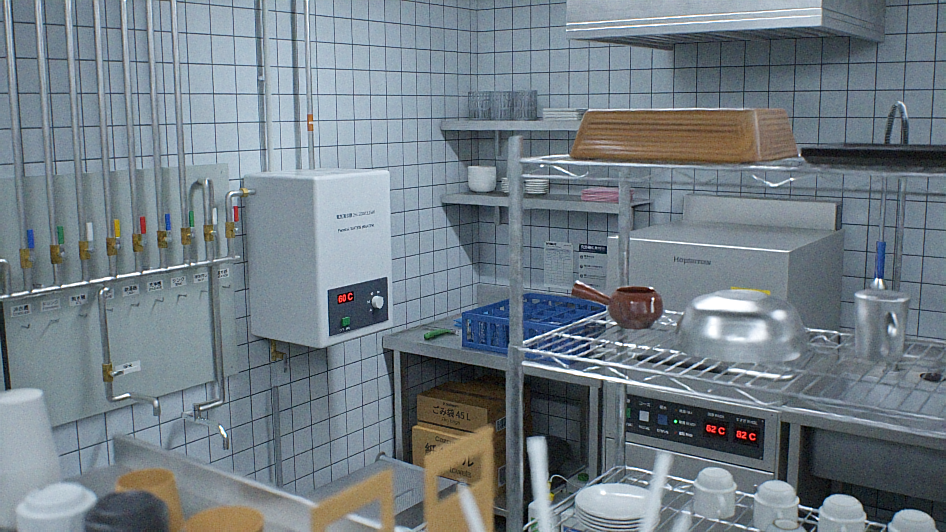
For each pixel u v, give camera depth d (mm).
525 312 3902
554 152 4110
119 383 2885
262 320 3269
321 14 3469
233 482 1076
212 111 3106
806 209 3410
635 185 3900
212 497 1105
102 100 2686
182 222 2963
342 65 3583
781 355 1581
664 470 634
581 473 3931
